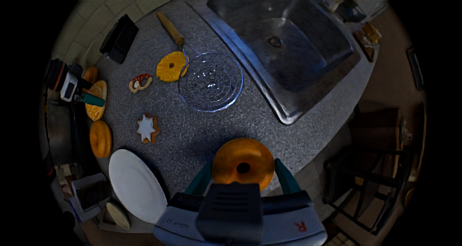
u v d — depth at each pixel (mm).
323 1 209
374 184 406
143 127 165
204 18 195
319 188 1048
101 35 122
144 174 158
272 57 377
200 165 175
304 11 300
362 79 211
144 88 176
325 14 230
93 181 105
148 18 198
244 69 190
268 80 188
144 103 179
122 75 181
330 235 625
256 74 186
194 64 188
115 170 150
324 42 333
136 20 189
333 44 298
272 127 184
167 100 181
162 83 183
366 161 818
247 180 144
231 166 139
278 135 184
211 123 181
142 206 152
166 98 181
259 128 183
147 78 183
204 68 177
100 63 180
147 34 192
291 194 67
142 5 154
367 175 413
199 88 179
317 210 1018
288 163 180
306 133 186
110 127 170
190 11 201
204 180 127
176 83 184
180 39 163
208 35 195
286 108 185
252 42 380
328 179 1061
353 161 897
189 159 175
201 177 122
